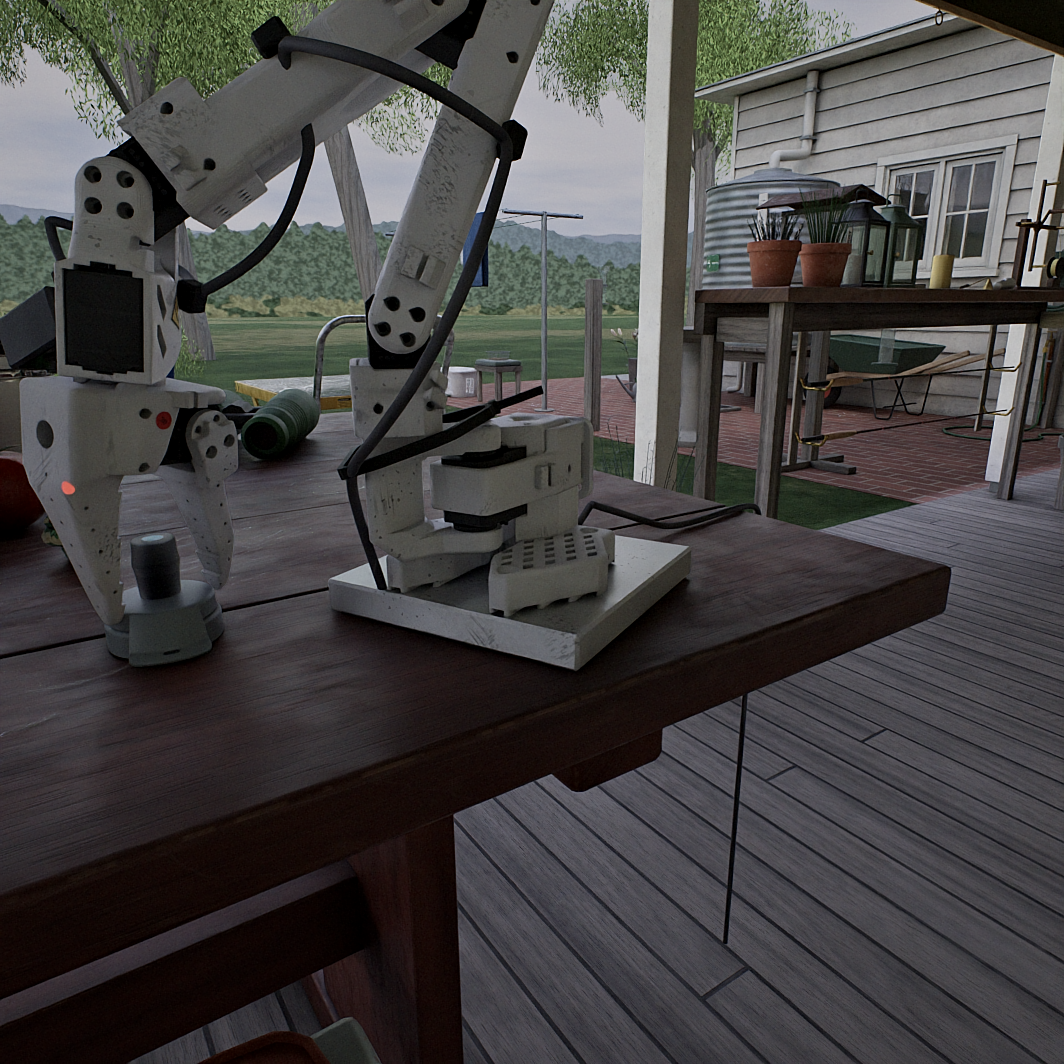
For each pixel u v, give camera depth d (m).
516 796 1.435
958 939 1.106
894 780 1.477
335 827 0.240
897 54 6.203
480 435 0.325
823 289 2.063
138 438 0.283
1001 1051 0.940
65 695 0.291
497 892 1.200
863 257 2.357
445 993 0.673
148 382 0.270
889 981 1.038
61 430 0.270
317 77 0.264
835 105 6.698
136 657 0.312
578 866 1.255
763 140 7.357
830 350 6.394
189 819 0.220
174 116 0.258
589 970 1.058
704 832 1.334
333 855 0.242
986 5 2.726
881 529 3.131
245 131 0.263
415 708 0.280
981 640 2.090
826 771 1.507
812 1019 0.983
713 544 0.471
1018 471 4.203
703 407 2.346
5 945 0.193
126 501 0.585
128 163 0.261
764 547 0.465
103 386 0.279
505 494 0.334
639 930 1.125
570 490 0.377
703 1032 0.967
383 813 0.249
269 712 0.278
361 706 0.282
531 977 1.047
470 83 0.276
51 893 0.196
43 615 0.368
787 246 2.119
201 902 0.220
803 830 1.338
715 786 1.462
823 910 1.160
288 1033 0.428
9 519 0.487
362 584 0.357
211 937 0.674
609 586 0.353
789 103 7.076
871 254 2.347
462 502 0.331
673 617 0.361
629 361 8.340
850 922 1.137
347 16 0.257
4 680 0.303
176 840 0.213
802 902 1.176
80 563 0.297
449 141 0.277
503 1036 0.963
